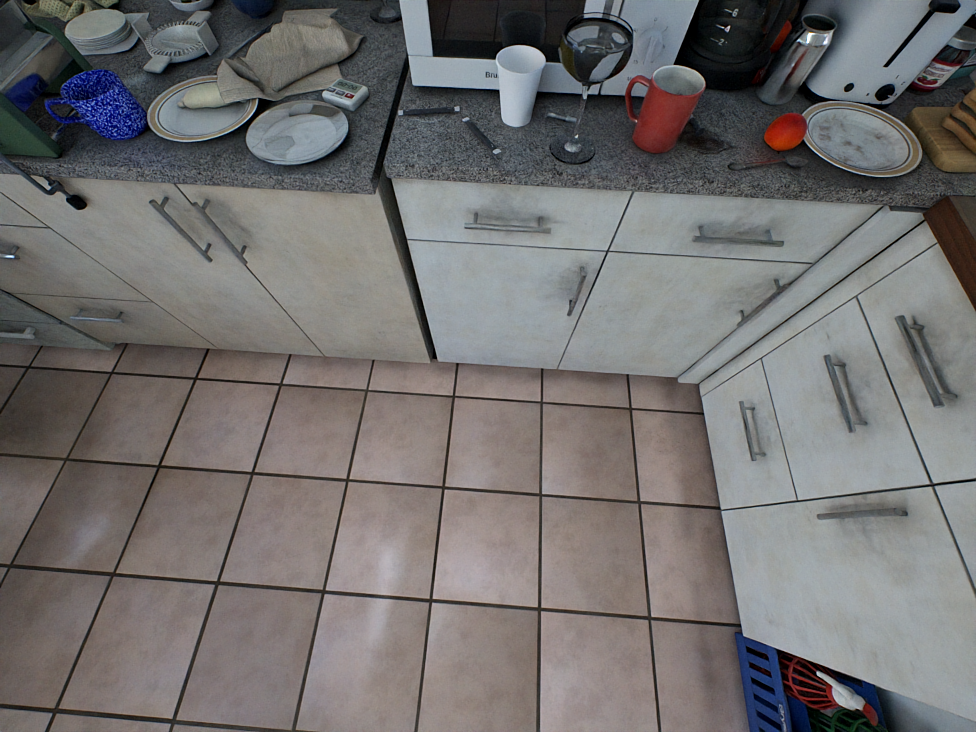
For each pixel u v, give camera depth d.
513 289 0.956
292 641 1.118
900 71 0.636
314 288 0.997
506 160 0.639
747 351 1.106
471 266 0.887
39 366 1.482
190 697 1.063
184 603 1.156
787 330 0.958
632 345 1.174
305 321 1.162
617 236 0.770
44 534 1.233
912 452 0.655
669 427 1.395
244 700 1.061
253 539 1.231
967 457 0.580
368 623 1.138
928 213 0.637
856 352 0.770
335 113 0.704
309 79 0.757
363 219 0.763
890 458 0.691
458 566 1.202
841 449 0.788
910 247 0.682
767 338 1.027
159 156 0.666
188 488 1.295
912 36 0.594
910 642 0.639
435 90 0.718
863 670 0.713
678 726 1.044
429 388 1.453
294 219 0.777
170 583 1.178
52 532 1.236
